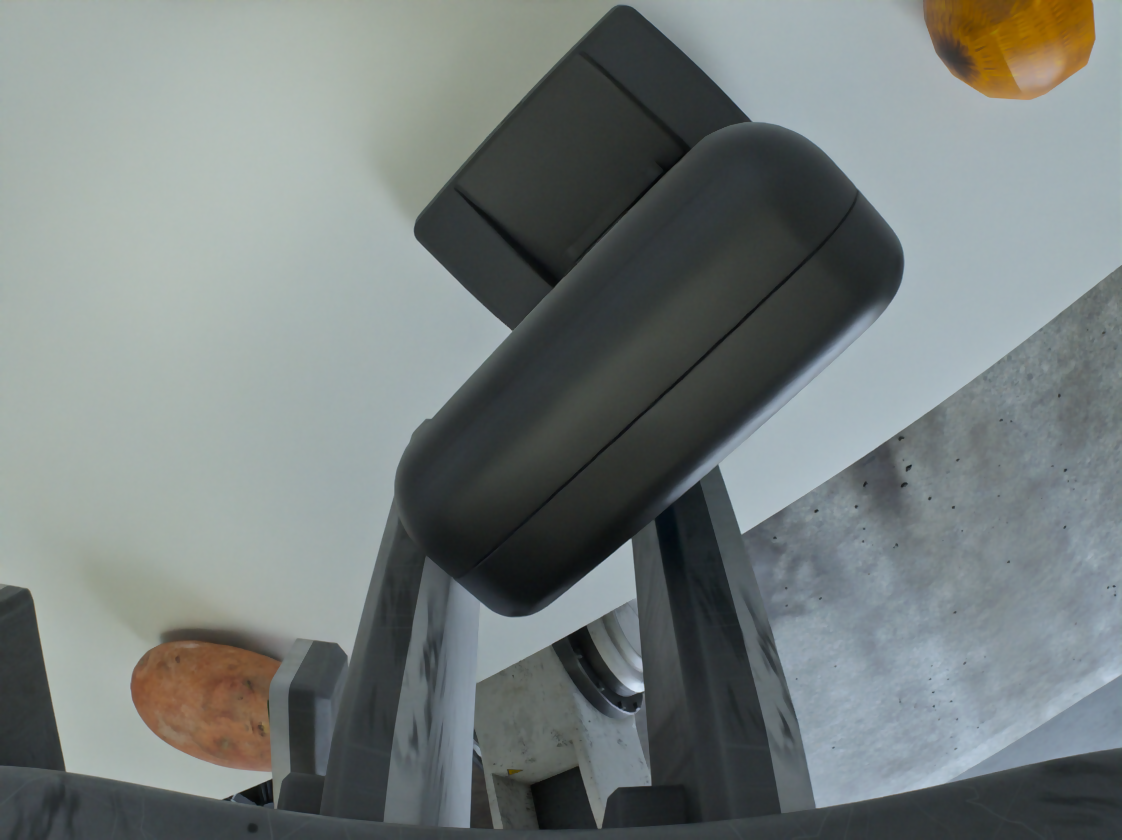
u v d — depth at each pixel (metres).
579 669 0.552
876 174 0.222
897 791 2.308
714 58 0.198
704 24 0.192
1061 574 1.685
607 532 0.058
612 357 0.054
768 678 0.058
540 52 0.192
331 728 0.093
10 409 0.230
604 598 0.315
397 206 0.213
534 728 0.537
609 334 0.053
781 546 1.436
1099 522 1.590
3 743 0.090
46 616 0.293
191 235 0.208
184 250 0.210
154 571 0.282
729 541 0.074
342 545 0.283
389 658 0.059
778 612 1.553
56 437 0.240
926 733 2.055
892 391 0.272
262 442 0.253
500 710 0.561
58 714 0.339
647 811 0.055
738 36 0.194
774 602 1.532
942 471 1.385
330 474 0.264
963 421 1.319
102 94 0.177
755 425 0.055
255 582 0.290
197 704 0.268
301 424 0.251
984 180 0.225
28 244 0.197
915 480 1.387
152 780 0.384
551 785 0.555
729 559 0.071
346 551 0.285
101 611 0.293
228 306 0.223
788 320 0.051
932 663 1.798
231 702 0.271
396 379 0.246
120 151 0.188
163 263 0.211
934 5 0.168
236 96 0.186
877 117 0.211
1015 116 0.212
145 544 0.273
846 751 2.010
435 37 0.186
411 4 0.180
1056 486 1.475
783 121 0.210
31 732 0.097
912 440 1.327
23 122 0.176
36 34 0.164
